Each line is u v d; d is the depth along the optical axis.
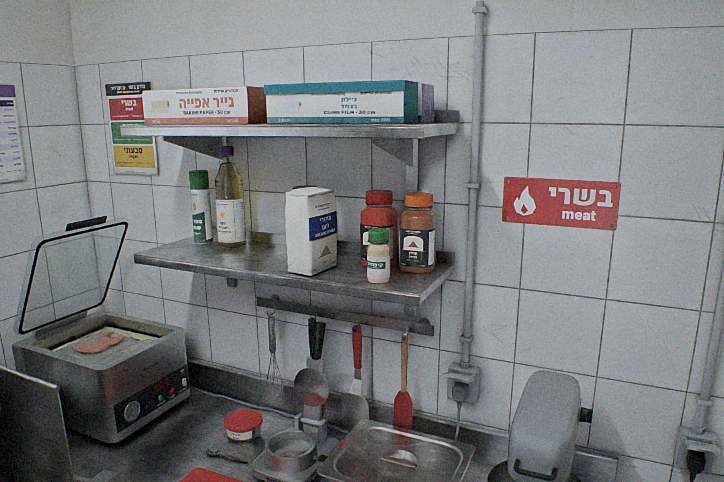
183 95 1.320
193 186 1.546
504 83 1.233
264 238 1.601
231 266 1.355
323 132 1.149
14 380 1.194
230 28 1.512
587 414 1.142
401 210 1.413
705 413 1.182
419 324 1.417
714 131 1.075
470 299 1.365
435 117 1.302
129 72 1.707
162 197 1.764
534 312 1.323
